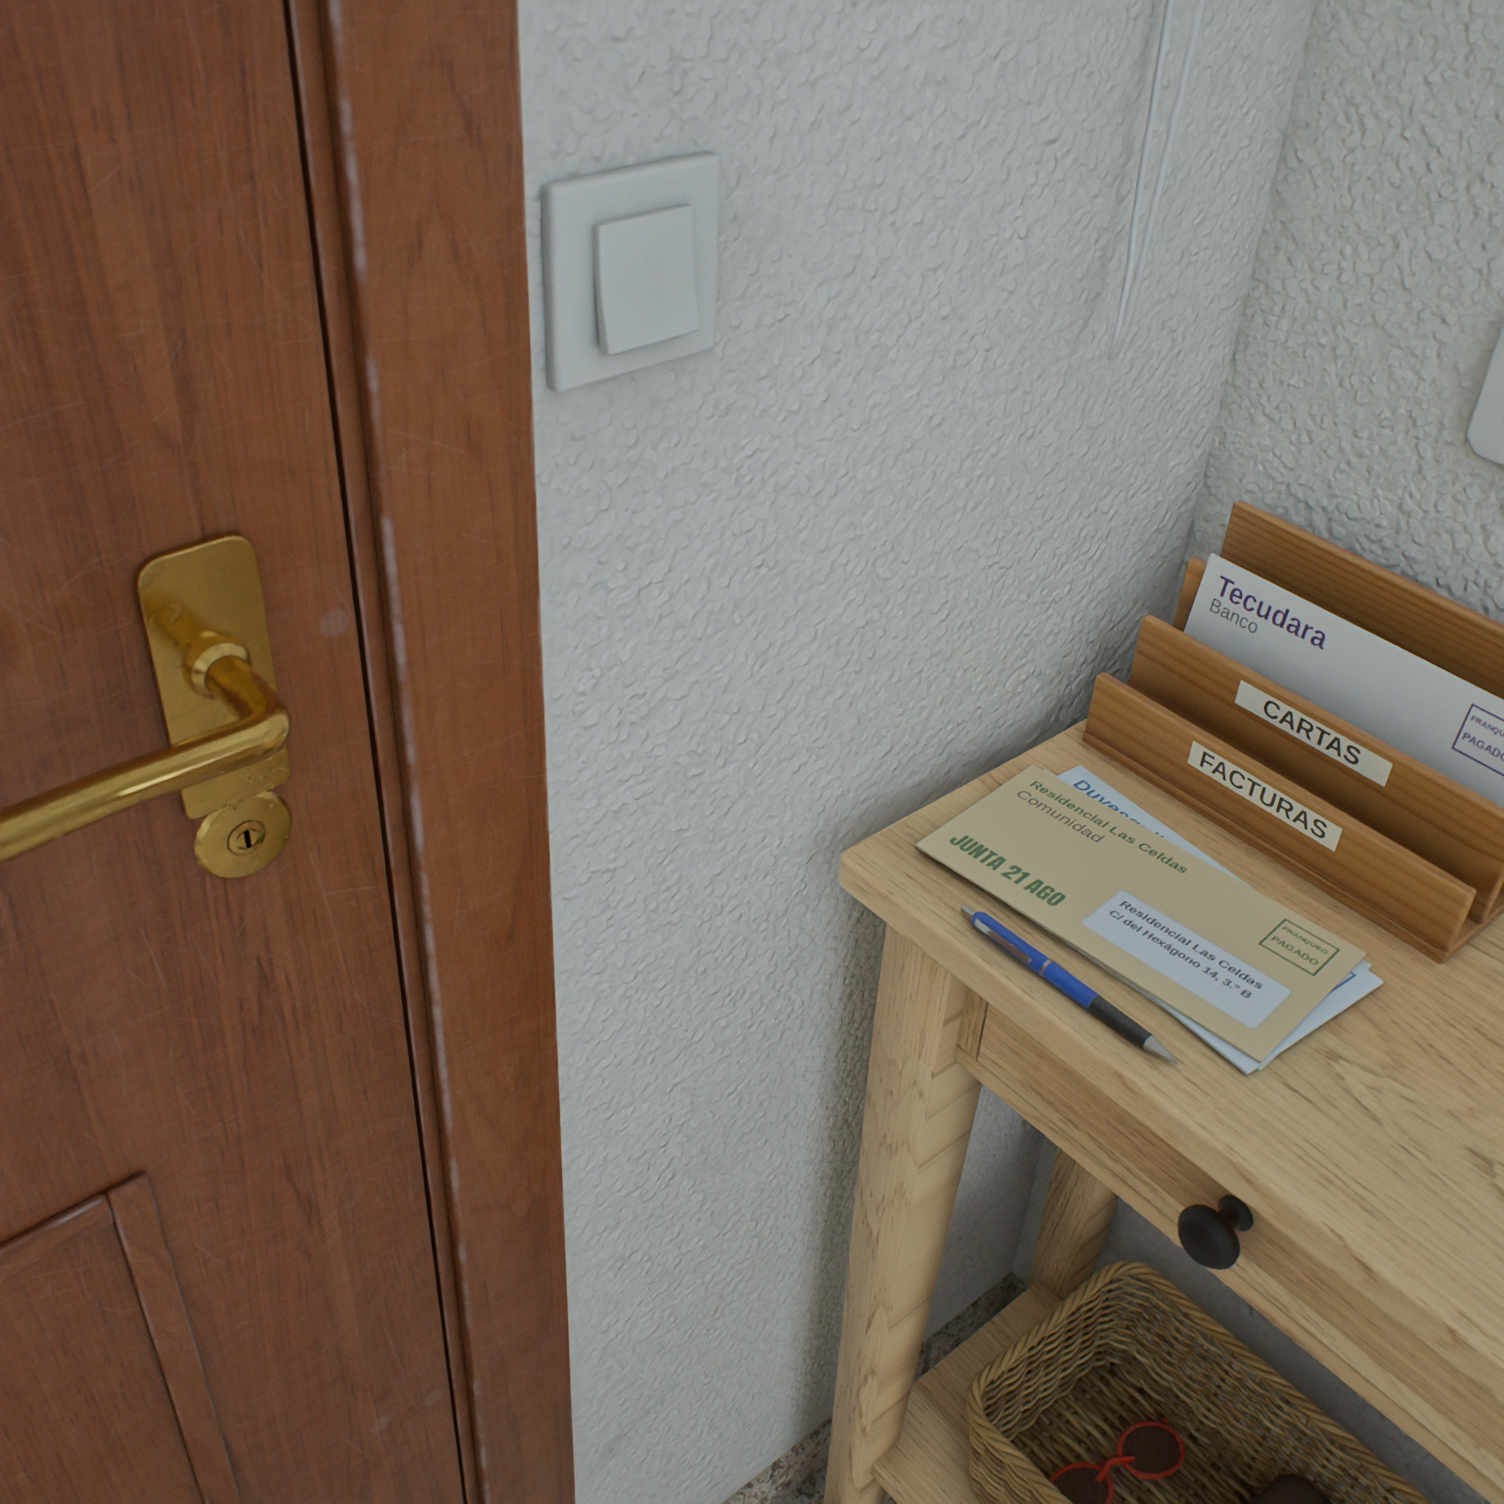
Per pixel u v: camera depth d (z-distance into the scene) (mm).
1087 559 973
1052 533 932
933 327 772
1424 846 863
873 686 886
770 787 867
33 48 450
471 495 618
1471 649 879
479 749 688
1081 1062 787
